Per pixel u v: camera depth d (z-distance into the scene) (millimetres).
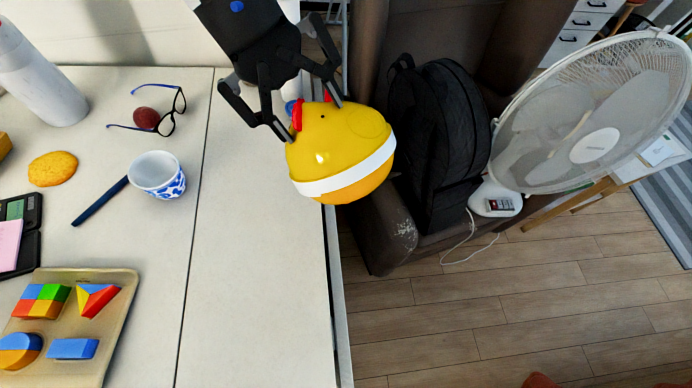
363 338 1188
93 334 456
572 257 1470
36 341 434
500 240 1468
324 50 335
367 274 1311
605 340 1297
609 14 1761
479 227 1012
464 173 713
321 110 364
